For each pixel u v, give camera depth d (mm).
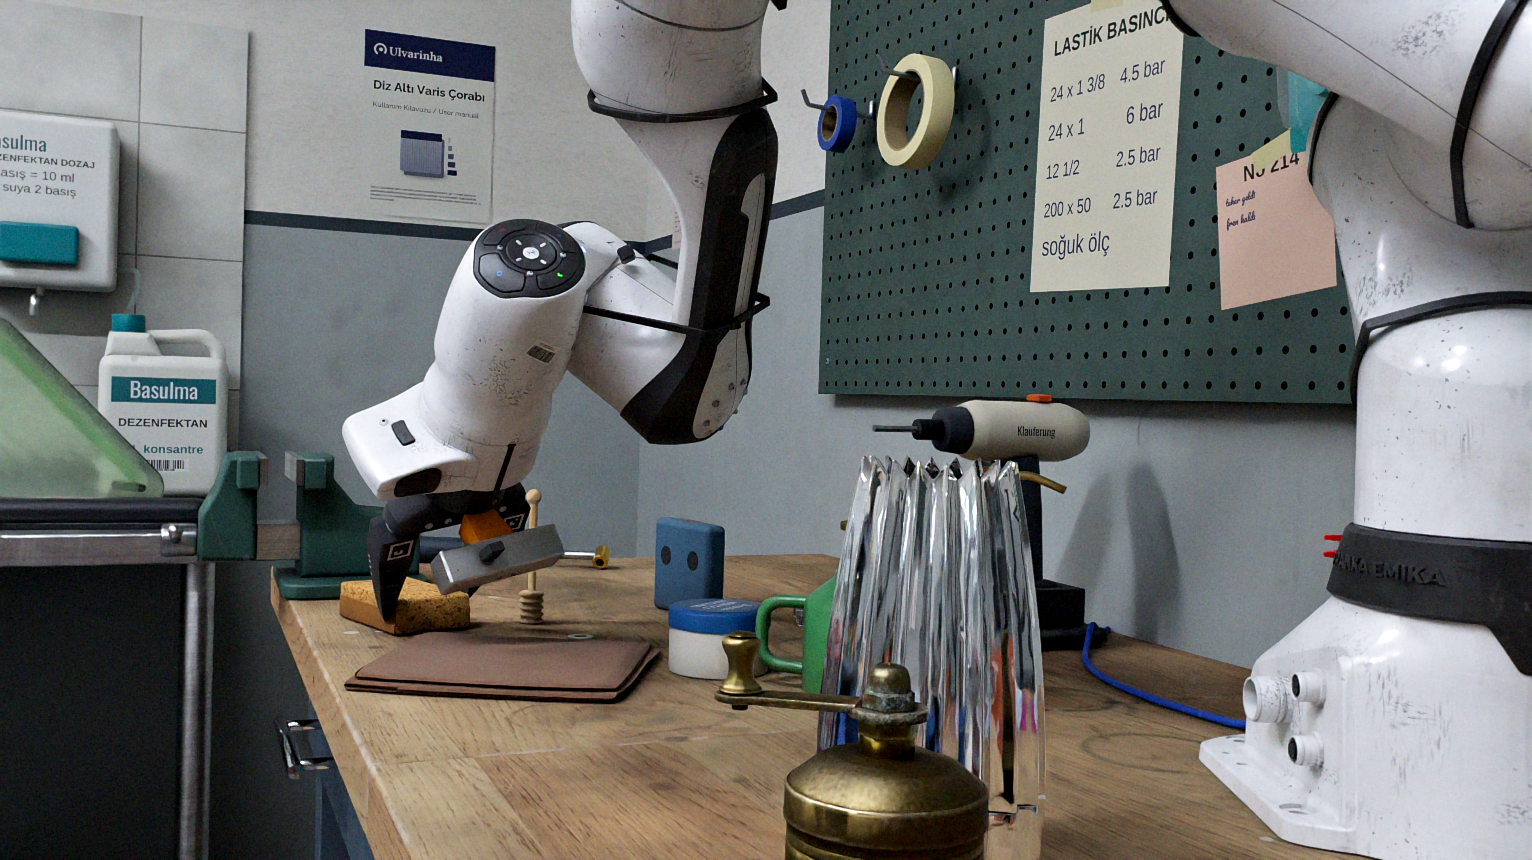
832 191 1618
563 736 740
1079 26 1174
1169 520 1090
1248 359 981
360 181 2148
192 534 1203
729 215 793
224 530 1191
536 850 555
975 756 476
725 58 750
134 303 2011
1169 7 614
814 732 766
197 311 2047
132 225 2007
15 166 1851
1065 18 1193
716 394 887
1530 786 552
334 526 1228
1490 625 559
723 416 910
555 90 2274
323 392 2133
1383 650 585
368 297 2157
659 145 774
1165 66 1070
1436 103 542
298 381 2117
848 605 497
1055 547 1231
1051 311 1204
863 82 1550
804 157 1750
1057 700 870
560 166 2281
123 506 1509
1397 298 613
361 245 2151
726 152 770
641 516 2333
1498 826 552
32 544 1436
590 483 2318
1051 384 1202
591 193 2304
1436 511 574
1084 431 1092
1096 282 1144
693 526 1147
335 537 1228
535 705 811
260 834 2113
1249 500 1009
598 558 1442
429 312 2198
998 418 1056
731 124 769
